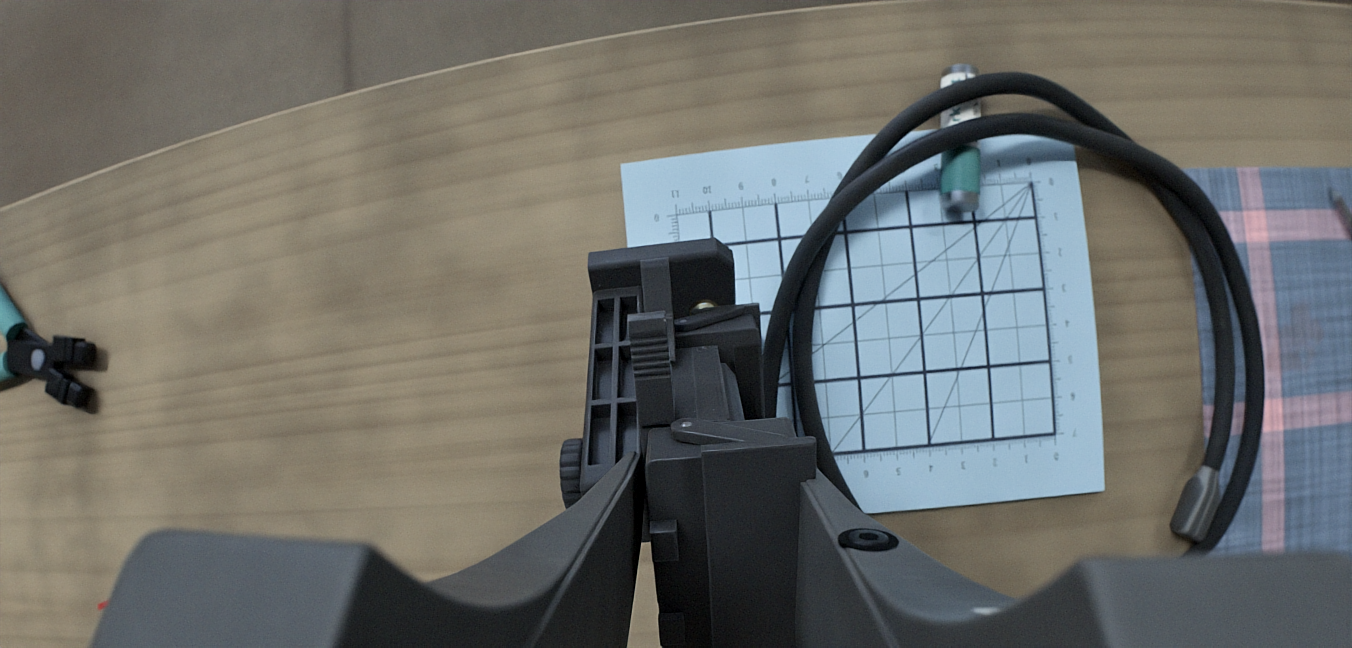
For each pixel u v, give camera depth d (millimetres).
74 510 331
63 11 1362
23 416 338
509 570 87
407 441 289
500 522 282
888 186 244
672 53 261
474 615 57
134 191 316
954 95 217
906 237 243
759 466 121
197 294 309
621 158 267
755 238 255
